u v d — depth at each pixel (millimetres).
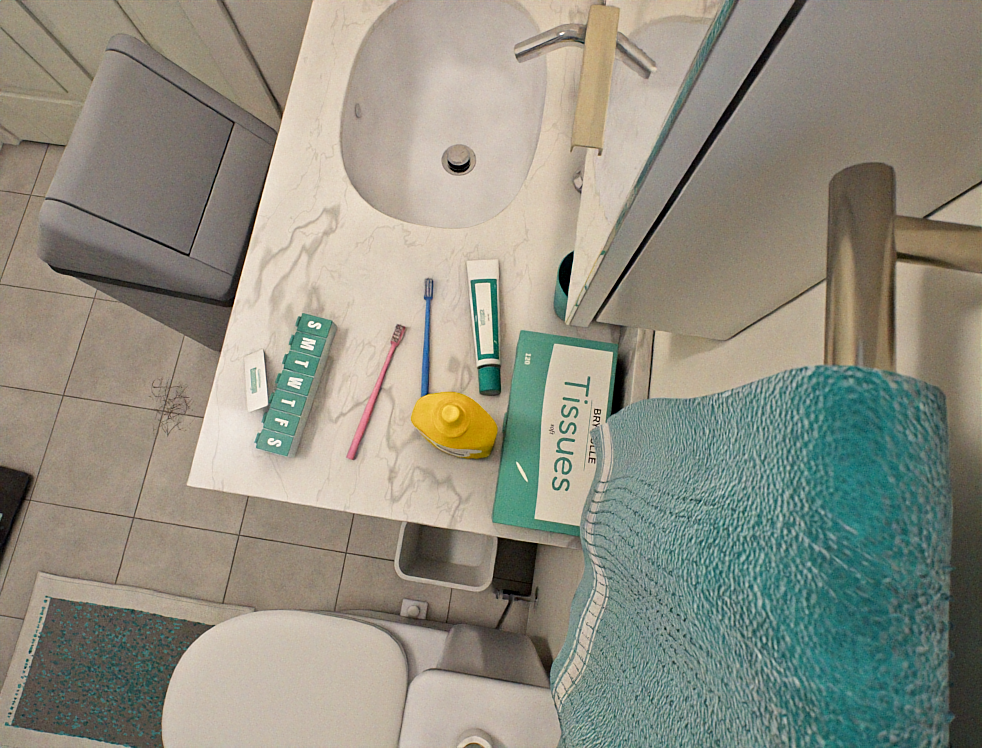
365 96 892
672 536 228
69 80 1423
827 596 143
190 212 925
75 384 1609
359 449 708
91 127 824
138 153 867
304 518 1525
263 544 1512
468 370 729
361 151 899
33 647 1454
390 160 951
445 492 696
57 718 1418
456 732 703
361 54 849
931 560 138
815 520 149
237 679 1028
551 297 749
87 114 826
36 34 1273
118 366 1619
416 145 962
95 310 1656
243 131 989
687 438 257
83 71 1383
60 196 799
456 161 936
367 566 1498
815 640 143
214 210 954
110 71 843
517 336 738
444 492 696
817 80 173
